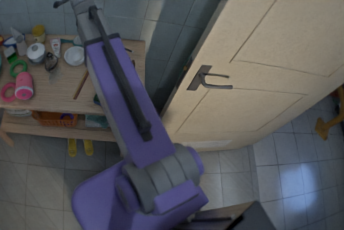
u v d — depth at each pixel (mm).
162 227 566
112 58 493
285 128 2240
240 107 1157
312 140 2300
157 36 1183
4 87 848
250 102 1117
